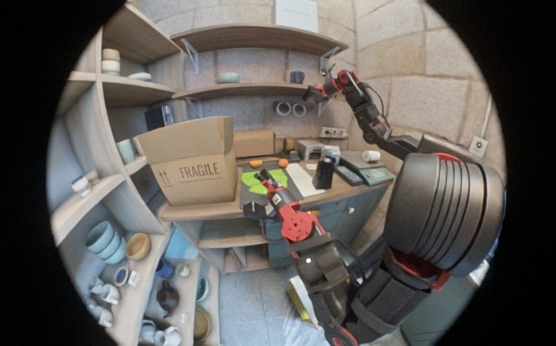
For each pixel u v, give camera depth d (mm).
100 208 189
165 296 269
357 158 680
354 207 610
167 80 456
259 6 329
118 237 203
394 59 345
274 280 825
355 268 280
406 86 362
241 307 602
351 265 298
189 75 507
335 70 668
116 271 143
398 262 62
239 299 659
